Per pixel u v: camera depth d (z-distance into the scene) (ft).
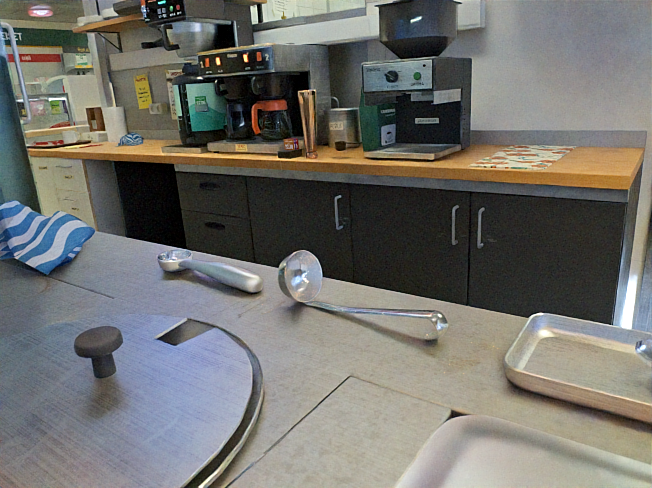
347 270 6.442
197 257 2.417
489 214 5.165
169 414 1.170
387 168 5.660
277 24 8.202
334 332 1.601
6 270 2.394
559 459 0.969
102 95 11.307
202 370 1.349
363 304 1.792
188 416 1.159
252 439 1.131
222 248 7.731
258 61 6.697
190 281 2.112
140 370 1.367
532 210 4.905
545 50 6.134
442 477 0.945
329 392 1.289
